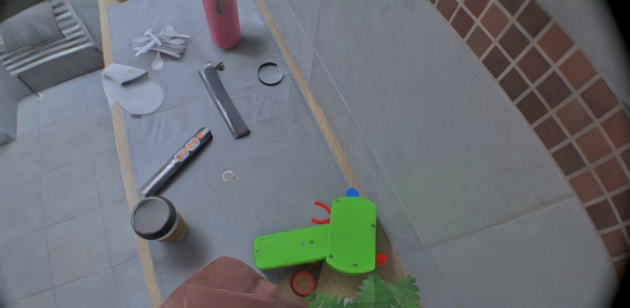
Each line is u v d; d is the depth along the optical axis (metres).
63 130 1.524
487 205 0.283
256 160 0.577
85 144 1.501
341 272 0.458
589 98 0.164
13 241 1.257
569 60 0.168
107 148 1.502
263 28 0.725
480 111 0.255
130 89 0.618
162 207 0.420
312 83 0.634
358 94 0.459
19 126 1.511
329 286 0.493
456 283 0.376
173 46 0.670
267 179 0.562
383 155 0.451
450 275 0.384
